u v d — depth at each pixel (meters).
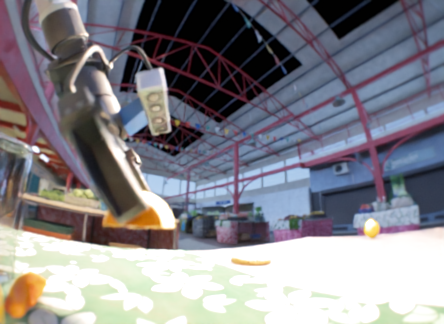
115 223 0.121
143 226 0.126
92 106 0.109
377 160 6.046
